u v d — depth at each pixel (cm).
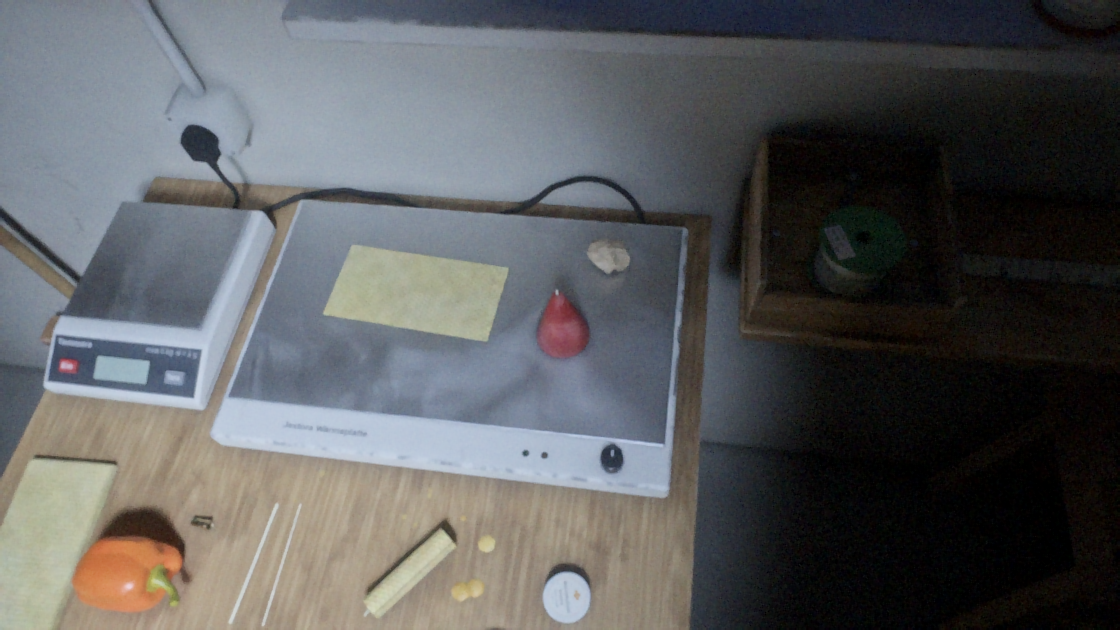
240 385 84.3
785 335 78.8
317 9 71.7
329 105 88.9
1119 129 75.4
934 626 147.6
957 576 151.8
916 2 66.4
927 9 65.8
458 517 79.6
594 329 84.6
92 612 77.4
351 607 75.9
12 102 96.8
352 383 83.4
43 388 188.5
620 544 77.1
